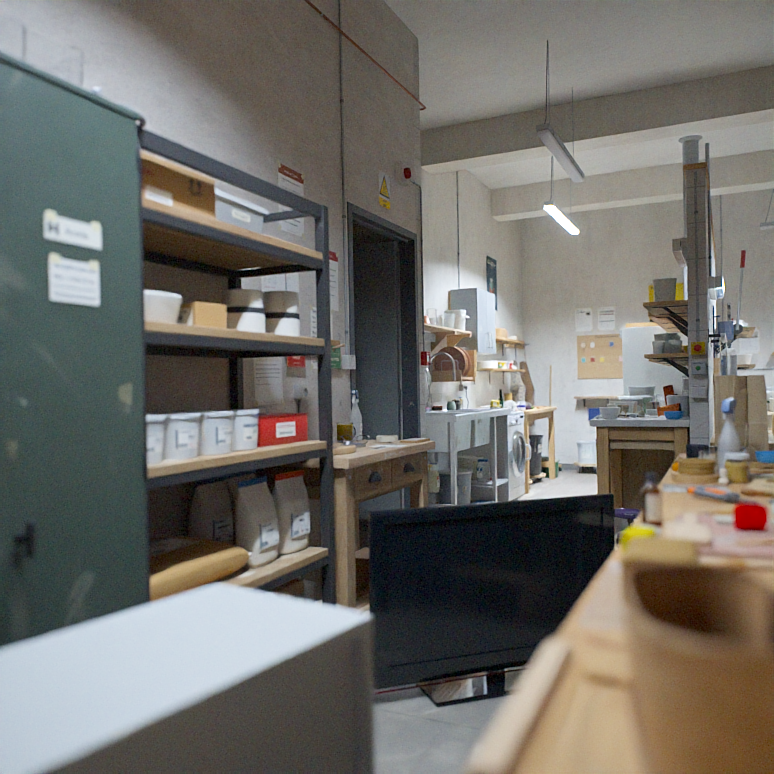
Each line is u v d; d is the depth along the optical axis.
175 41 2.610
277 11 3.211
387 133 4.242
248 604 1.173
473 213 7.732
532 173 7.736
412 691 2.621
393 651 2.520
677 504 1.837
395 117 4.349
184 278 2.634
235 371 2.847
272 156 3.159
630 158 7.283
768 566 1.176
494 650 2.642
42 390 1.503
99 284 1.643
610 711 0.685
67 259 1.564
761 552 1.224
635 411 5.066
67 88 1.568
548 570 2.712
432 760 2.134
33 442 1.481
